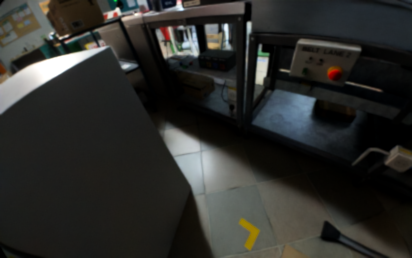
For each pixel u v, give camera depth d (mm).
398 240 518
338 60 432
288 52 687
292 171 886
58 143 227
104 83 300
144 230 478
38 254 187
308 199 758
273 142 1064
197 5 705
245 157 1012
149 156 478
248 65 709
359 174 692
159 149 530
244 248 654
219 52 996
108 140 325
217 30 2530
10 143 162
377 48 379
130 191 405
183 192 787
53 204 220
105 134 316
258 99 1234
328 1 406
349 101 561
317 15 449
